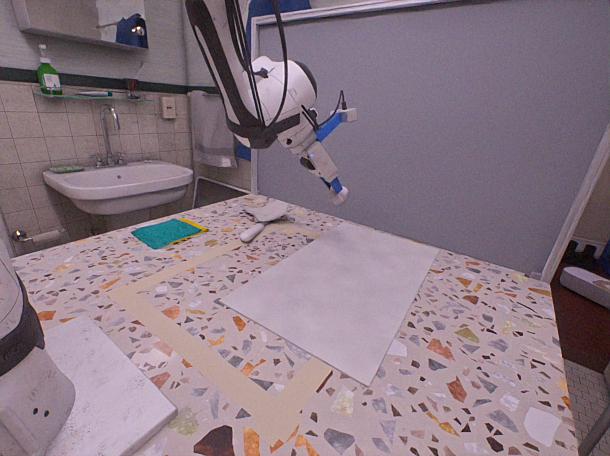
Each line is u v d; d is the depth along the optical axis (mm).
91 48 1383
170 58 1680
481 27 688
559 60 627
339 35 888
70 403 356
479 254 823
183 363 443
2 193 1279
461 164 789
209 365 442
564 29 611
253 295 602
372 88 873
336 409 391
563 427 388
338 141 986
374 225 991
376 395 414
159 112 1716
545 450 359
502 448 358
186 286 624
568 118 643
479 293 670
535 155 693
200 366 440
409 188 889
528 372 469
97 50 1403
